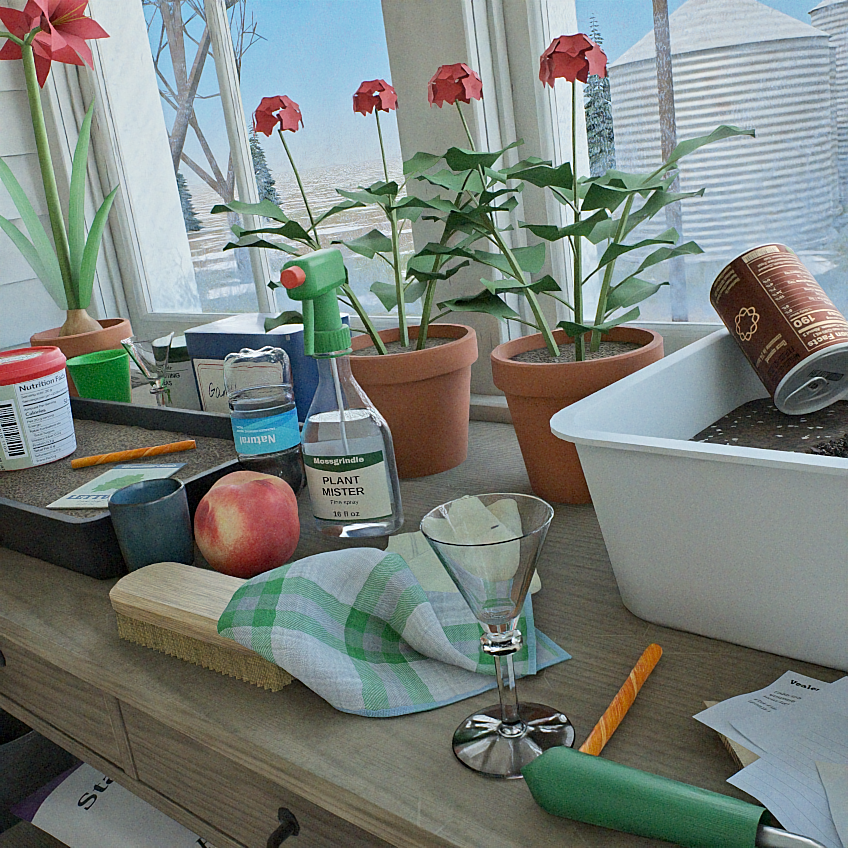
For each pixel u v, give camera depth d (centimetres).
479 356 112.4
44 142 129.5
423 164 103.3
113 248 168.1
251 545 71.9
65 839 125.2
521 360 84.9
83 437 110.7
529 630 60.1
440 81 79.8
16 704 89.9
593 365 75.8
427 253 81.1
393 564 60.6
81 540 77.3
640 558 58.5
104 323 142.2
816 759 44.9
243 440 79.9
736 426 72.5
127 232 165.7
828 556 49.9
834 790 42.5
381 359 88.6
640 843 42.3
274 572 61.3
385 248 100.9
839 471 46.1
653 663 55.2
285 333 105.5
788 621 53.3
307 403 108.3
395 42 106.8
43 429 100.3
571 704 53.4
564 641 60.1
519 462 94.4
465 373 93.5
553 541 75.1
